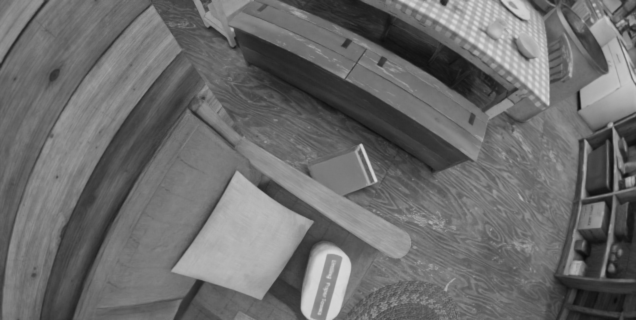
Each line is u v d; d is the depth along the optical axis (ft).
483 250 4.172
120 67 1.216
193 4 5.945
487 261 4.100
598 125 4.663
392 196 4.504
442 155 3.804
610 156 3.418
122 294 1.562
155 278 1.903
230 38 5.037
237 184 2.294
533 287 3.830
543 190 4.505
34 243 0.939
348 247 2.985
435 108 3.398
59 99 0.888
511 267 4.025
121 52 1.158
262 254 2.410
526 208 4.393
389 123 4.011
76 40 0.817
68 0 0.633
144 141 1.804
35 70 0.655
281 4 3.950
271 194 3.173
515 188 4.531
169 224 1.832
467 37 2.622
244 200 2.284
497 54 2.574
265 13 3.882
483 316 3.746
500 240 4.214
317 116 4.929
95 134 1.274
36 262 0.966
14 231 0.745
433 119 3.346
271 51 4.096
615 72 3.258
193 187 1.915
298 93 5.070
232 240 2.205
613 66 3.349
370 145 4.774
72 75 0.906
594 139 4.265
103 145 1.388
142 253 1.664
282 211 2.632
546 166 4.682
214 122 2.268
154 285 1.915
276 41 3.691
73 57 0.855
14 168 0.701
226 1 4.853
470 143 3.254
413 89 3.477
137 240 1.606
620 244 2.221
